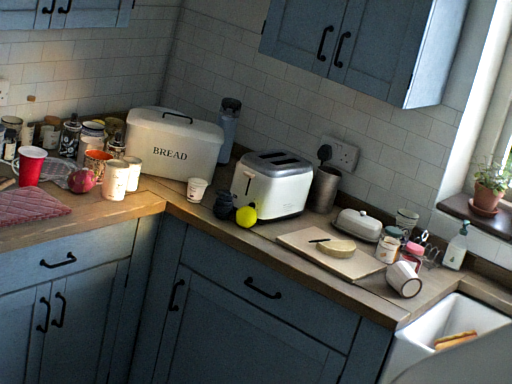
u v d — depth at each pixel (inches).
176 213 107.16
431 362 16.01
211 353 109.86
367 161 117.75
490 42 106.67
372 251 108.41
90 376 112.07
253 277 103.44
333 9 103.03
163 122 113.83
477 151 118.50
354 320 96.01
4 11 88.07
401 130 113.94
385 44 100.14
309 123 122.25
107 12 101.74
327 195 115.91
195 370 112.03
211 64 130.74
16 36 106.97
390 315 91.98
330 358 98.72
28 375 99.98
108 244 103.38
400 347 91.44
